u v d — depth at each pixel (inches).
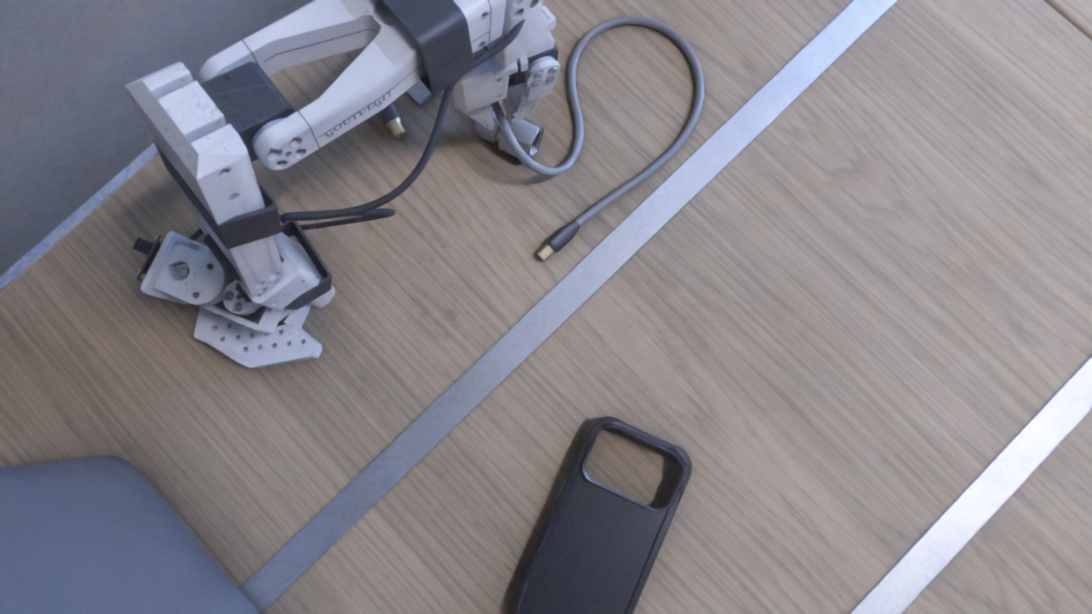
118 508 17.24
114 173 23.20
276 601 19.10
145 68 20.93
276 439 19.76
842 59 21.01
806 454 19.31
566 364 19.86
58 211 22.65
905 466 19.19
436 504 19.38
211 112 10.76
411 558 19.18
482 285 20.27
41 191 21.53
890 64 20.94
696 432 19.48
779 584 18.82
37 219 22.25
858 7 21.18
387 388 19.89
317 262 18.62
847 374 19.61
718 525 19.09
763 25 21.24
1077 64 20.79
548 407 19.69
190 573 17.56
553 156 20.80
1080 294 19.76
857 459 19.25
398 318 20.19
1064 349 19.55
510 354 19.89
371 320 20.20
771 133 20.72
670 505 18.52
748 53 21.12
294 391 19.95
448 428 19.62
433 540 19.23
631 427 18.93
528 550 19.13
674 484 19.28
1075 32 20.94
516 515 19.27
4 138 19.21
